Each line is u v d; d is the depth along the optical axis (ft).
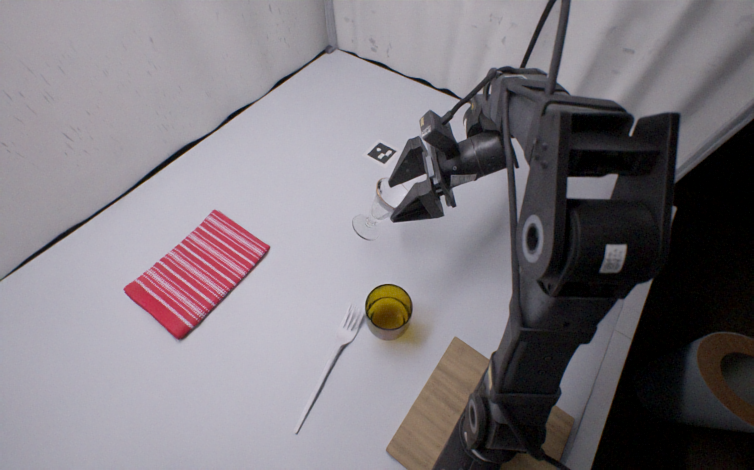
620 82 2.200
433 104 2.992
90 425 1.709
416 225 2.307
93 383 1.815
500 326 1.921
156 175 2.623
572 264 0.750
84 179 2.274
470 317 1.954
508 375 1.092
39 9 1.754
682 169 2.259
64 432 1.697
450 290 2.047
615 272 0.756
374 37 3.188
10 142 1.888
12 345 1.939
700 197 5.432
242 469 1.590
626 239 0.730
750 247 4.930
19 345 1.938
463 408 1.668
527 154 0.948
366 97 3.070
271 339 1.916
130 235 2.325
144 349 1.903
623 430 3.752
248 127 2.894
